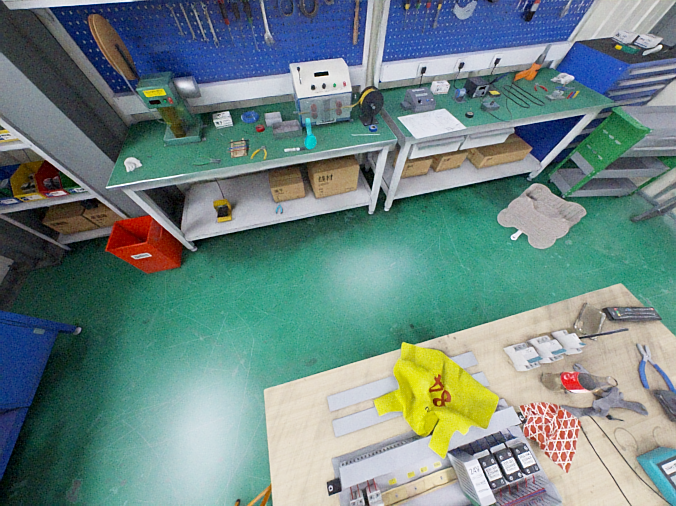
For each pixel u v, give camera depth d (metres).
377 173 1.793
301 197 2.093
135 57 1.358
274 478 0.645
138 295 1.802
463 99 1.787
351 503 0.585
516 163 2.340
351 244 2.051
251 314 1.716
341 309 1.733
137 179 1.321
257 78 1.573
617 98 1.986
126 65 1.222
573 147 2.428
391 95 1.845
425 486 0.632
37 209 1.996
